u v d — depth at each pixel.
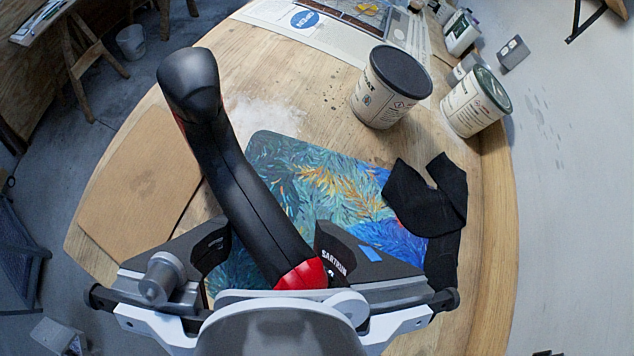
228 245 0.137
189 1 1.289
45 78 0.591
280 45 0.427
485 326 0.297
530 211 0.336
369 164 0.378
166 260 0.065
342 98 0.418
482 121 0.433
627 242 0.099
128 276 0.062
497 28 0.560
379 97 0.340
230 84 0.355
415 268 0.103
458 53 0.697
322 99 0.402
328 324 0.050
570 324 0.149
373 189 0.363
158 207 0.248
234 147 0.159
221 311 0.051
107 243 0.203
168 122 0.291
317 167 0.346
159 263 0.063
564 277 0.205
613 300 0.089
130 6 1.012
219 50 0.376
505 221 0.369
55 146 0.754
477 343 0.290
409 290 0.089
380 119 0.384
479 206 0.443
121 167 0.244
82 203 0.204
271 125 0.350
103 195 0.220
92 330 0.553
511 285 0.291
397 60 0.335
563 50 0.273
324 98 0.404
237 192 0.142
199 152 0.146
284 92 0.382
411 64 0.346
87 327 0.543
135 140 0.264
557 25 0.278
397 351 0.277
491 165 0.463
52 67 0.568
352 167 0.366
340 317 0.058
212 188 0.149
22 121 0.482
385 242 0.336
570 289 0.183
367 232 0.333
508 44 0.445
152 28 1.319
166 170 0.268
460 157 0.476
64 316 0.480
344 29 0.521
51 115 0.771
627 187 0.118
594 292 0.133
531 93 0.393
